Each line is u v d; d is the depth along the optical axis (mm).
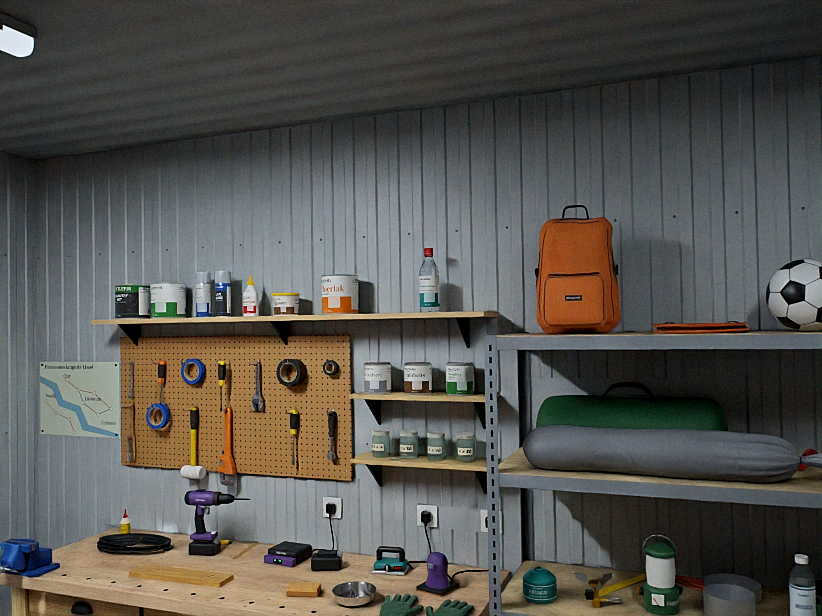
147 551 2954
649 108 2542
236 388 3133
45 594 2770
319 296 3017
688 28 2117
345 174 2974
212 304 3205
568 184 2641
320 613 2331
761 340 1957
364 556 2894
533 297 2689
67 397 3510
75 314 3495
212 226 3211
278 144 3099
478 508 2756
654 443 2103
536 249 2687
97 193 3463
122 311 3172
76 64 2321
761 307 2409
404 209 2882
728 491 1982
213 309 3203
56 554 2988
